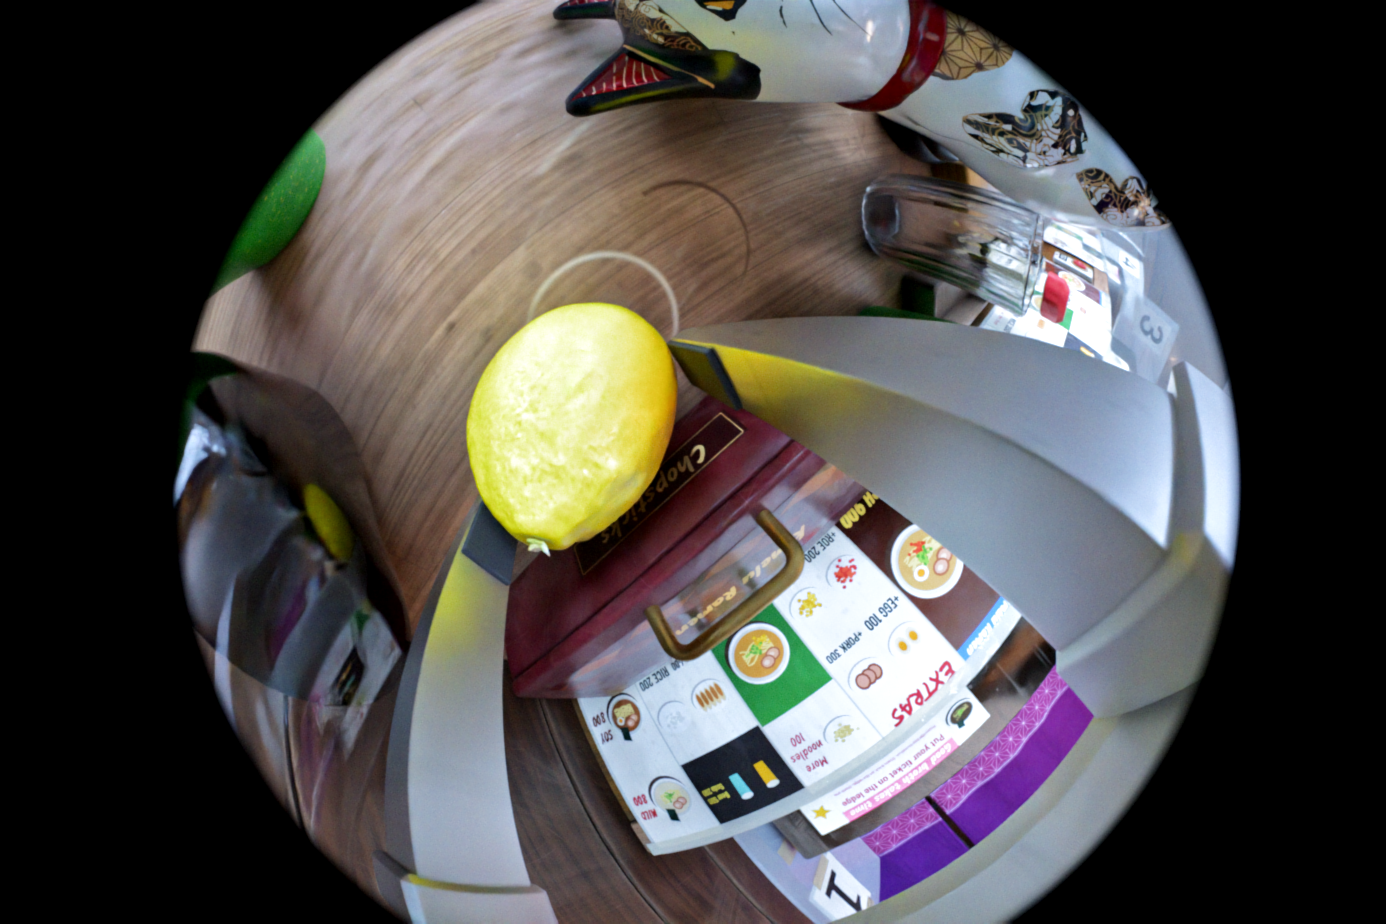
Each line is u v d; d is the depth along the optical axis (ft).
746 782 0.465
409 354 0.228
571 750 0.593
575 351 0.202
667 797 0.494
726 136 0.233
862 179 0.340
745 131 0.233
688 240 0.326
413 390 0.254
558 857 0.263
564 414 0.195
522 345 0.198
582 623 0.397
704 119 0.205
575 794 0.468
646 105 0.168
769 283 0.423
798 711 0.517
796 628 0.614
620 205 0.258
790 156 0.279
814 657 0.565
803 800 0.397
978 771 1.397
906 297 0.576
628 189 0.247
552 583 0.456
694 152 0.240
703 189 0.283
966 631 0.439
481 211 0.182
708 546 0.373
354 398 0.201
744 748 0.513
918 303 0.557
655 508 0.428
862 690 0.486
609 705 0.684
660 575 0.372
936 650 0.454
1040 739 1.130
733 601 0.531
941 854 0.886
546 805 0.382
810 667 0.558
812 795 0.398
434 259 0.185
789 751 0.475
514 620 0.460
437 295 0.213
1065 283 0.338
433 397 0.276
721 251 0.356
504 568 0.219
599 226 0.265
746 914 0.263
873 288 0.530
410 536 0.344
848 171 0.321
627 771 0.563
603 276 0.309
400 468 0.289
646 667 0.543
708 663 0.652
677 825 0.439
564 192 0.217
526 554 0.501
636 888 0.275
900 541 0.600
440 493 0.347
